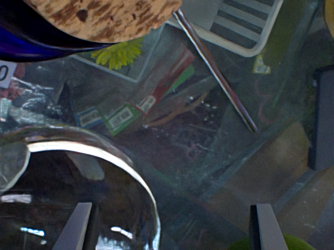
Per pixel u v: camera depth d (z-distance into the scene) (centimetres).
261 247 20.0
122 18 19.5
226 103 168.6
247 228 179.7
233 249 42.8
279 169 177.1
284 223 156.8
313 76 43.4
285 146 175.0
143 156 162.6
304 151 179.3
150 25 20.0
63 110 128.5
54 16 18.5
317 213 161.4
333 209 56.1
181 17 36.5
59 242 20.1
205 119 167.3
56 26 18.6
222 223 104.1
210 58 38.4
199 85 140.9
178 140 165.8
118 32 19.6
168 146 165.0
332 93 44.0
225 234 102.7
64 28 18.8
